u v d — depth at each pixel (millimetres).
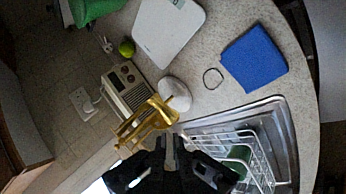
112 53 569
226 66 229
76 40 538
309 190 156
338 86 106
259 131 262
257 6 127
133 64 477
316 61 161
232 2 151
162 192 69
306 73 118
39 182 249
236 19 166
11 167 85
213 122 363
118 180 86
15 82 266
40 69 396
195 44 257
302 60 116
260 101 217
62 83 451
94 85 532
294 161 196
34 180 230
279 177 269
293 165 203
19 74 315
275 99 187
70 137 407
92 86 526
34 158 203
